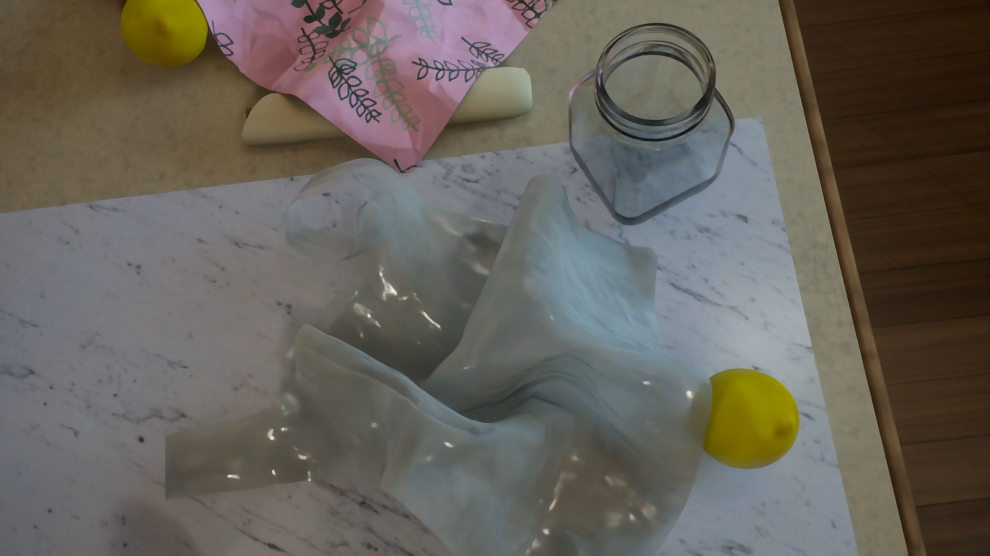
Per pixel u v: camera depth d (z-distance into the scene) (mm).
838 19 1592
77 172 738
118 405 675
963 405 1383
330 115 701
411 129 706
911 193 1488
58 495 658
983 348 1406
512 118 720
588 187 701
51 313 700
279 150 732
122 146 742
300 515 642
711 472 631
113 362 685
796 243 679
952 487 1349
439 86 700
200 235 711
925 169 1499
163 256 708
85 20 781
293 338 681
